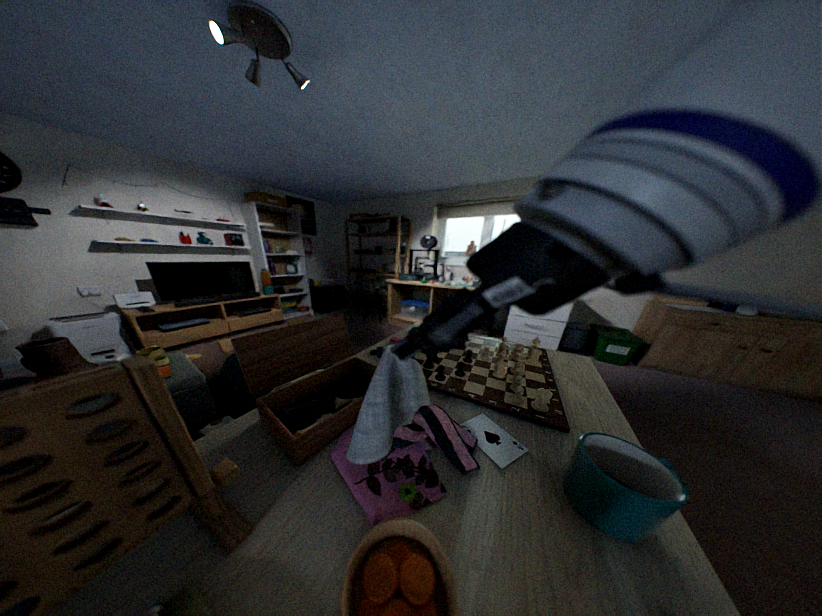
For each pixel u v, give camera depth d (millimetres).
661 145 76
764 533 689
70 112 1239
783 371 1368
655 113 78
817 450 1006
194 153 1720
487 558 204
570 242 106
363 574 182
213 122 1300
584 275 107
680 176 74
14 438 125
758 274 1539
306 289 2994
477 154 1614
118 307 1717
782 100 62
